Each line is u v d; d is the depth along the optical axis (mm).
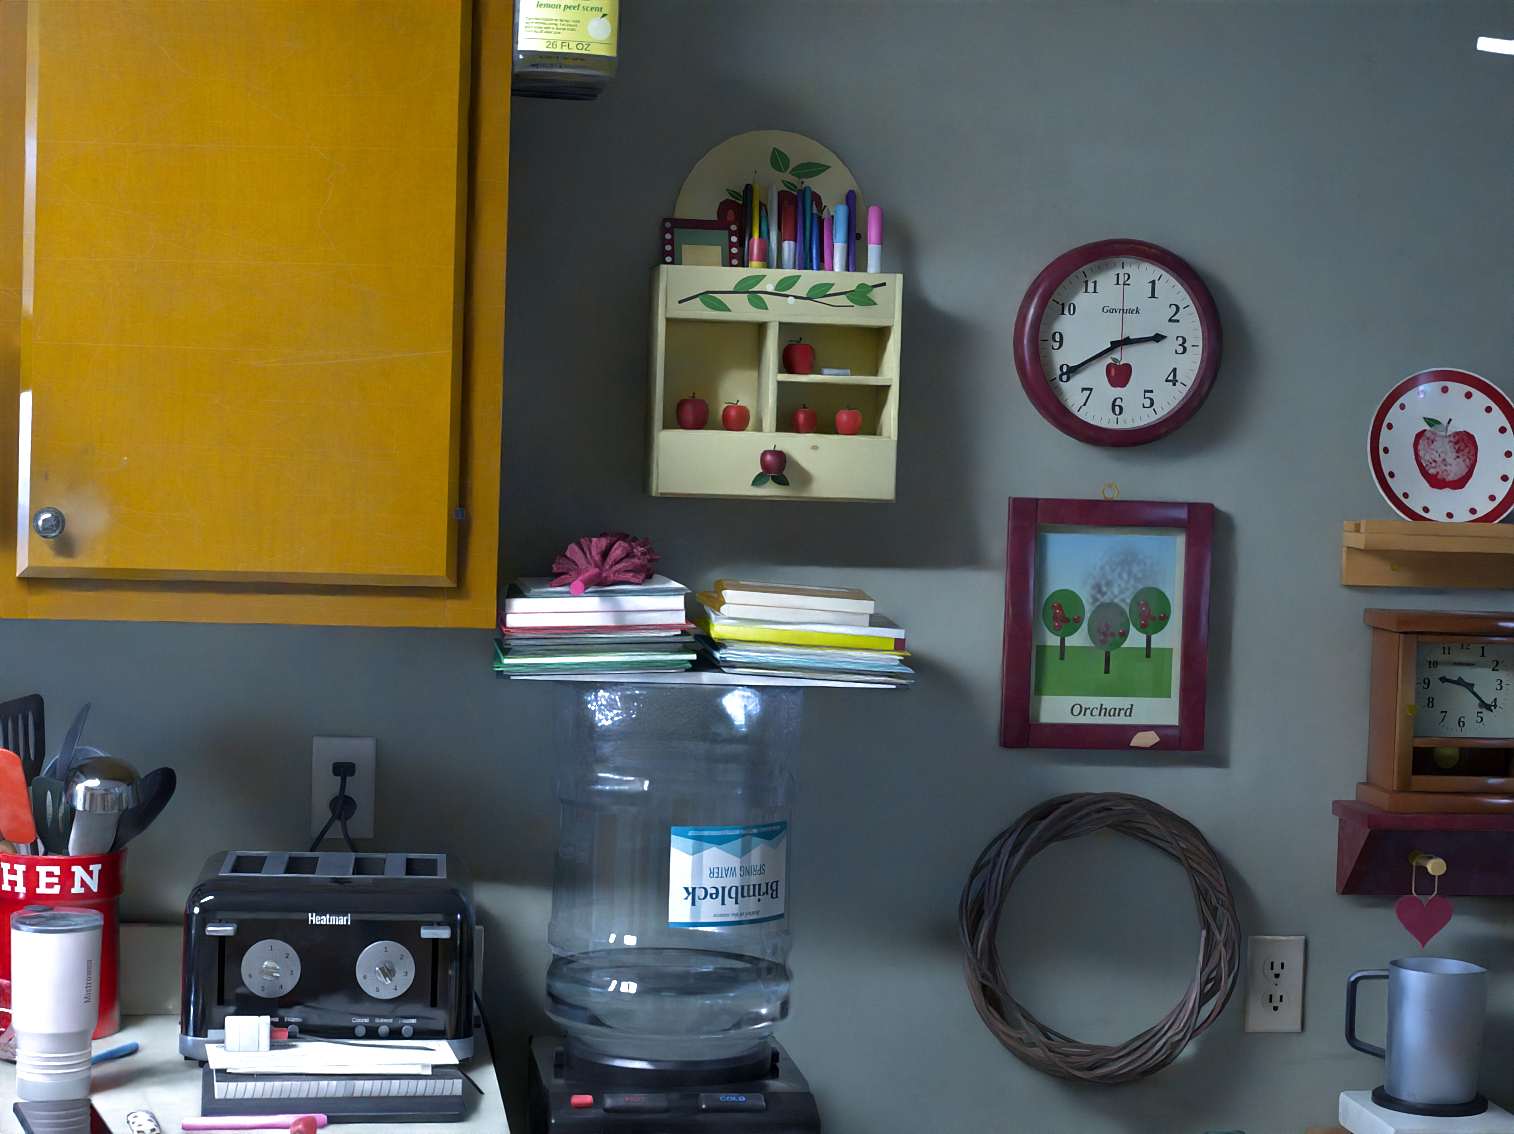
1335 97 3444
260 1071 2843
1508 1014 3534
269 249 2957
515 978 3358
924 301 3386
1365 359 3466
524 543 3334
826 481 3267
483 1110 2887
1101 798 3408
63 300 2930
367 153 2966
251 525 2968
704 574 3366
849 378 3276
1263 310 3445
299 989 3015
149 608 2978
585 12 2991
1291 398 3455
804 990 3408
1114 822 3403
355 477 2981
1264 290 3444
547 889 3358
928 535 3401
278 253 2958
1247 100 3429
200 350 2952
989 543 3412
